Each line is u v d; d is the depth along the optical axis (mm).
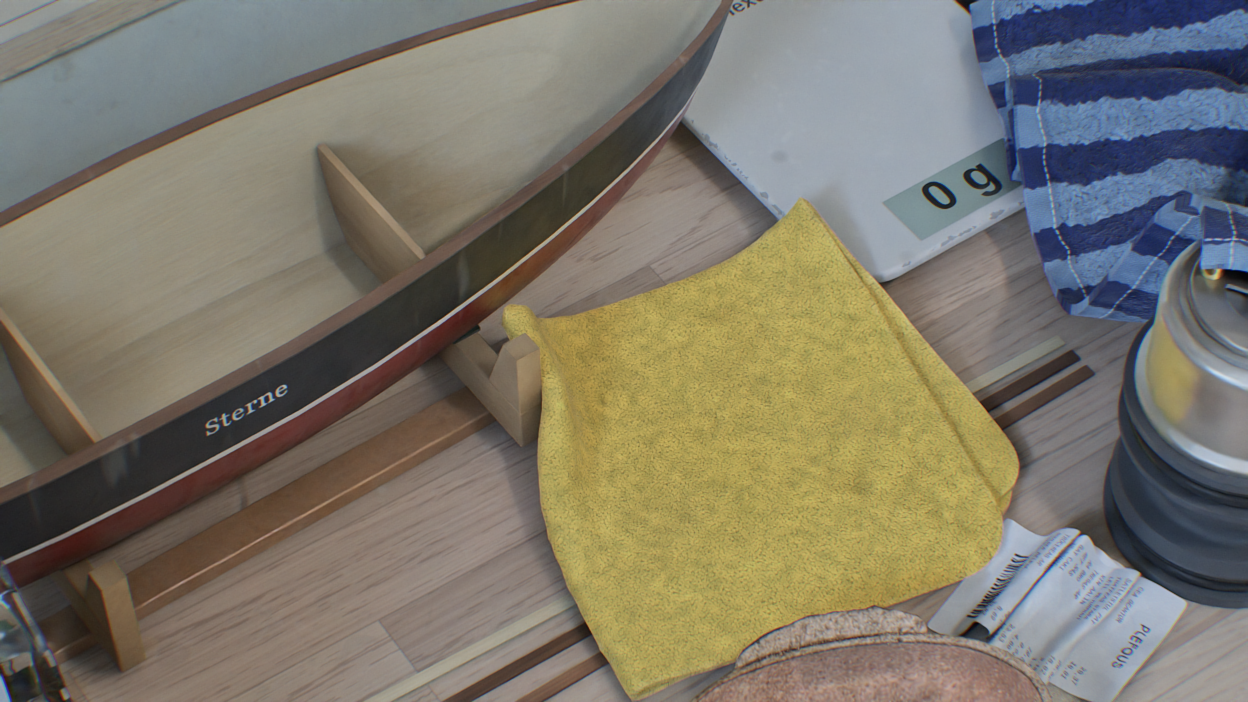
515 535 1103
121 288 1109
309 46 1210
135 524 1041
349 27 1216
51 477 986
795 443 1116
